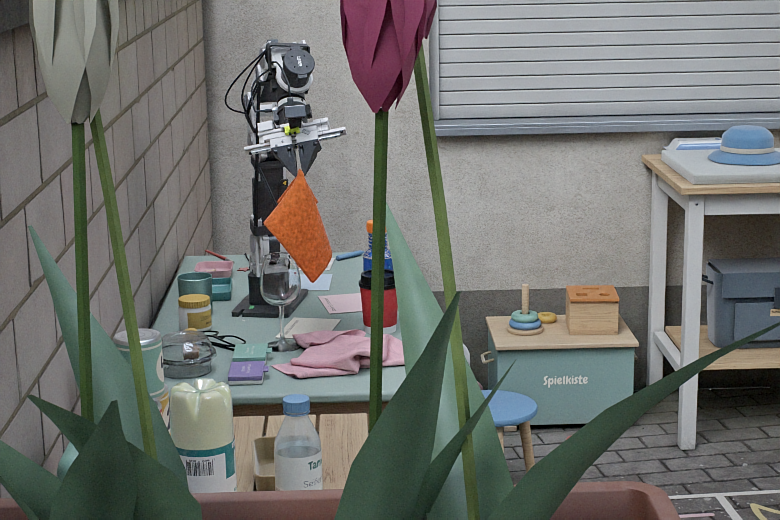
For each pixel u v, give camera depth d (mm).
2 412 1794
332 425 2494
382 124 514
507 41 4530
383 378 2676
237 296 3261
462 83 4558
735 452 4203
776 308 4290
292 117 2730
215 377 2699
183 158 3809
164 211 3394
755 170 4074
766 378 4752
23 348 1918
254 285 3140
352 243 4599
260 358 2759
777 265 4347
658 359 4633
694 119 4497
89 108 555
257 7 4410
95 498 550
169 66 3556
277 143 2786
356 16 491
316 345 2870
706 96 4591
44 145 2079
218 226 4573
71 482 545
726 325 4328
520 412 3769
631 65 4560
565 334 4407
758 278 4270
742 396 4675
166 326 3036
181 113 3787
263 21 4421
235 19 4417
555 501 542
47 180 2106
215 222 4569
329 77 4468
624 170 4567
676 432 4369
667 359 4415
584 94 4578
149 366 2180
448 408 603
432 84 4543
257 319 3076
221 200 4553
